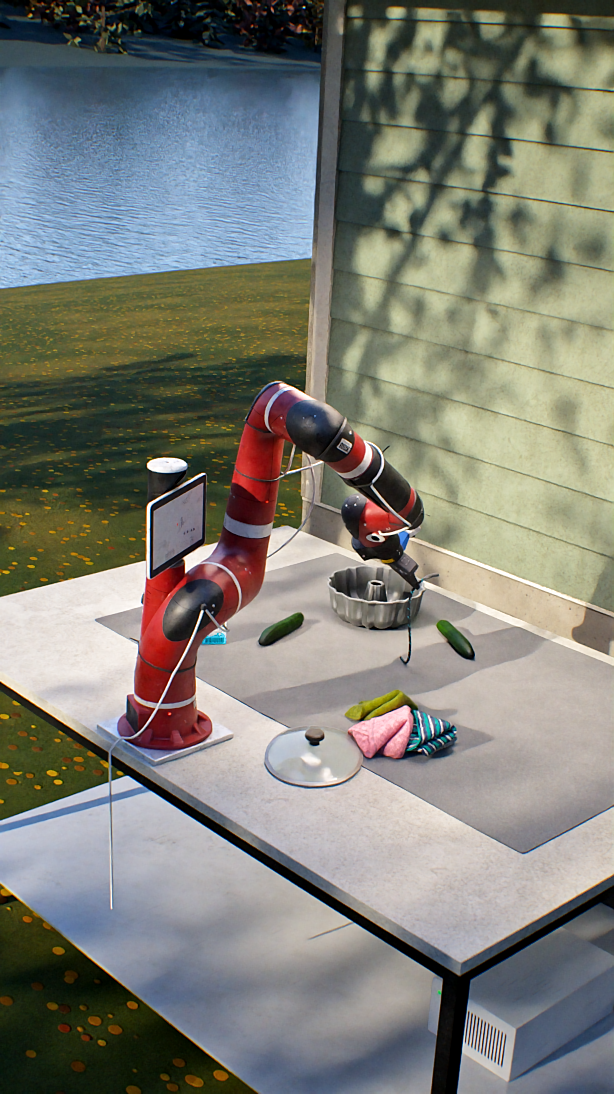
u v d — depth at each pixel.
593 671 3.602
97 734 3.157
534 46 3.703
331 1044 3.232
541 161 3.771
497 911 2.585
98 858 3.920
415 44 3.995
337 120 4.265
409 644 3.516
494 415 4.083
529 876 2.700
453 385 4.166
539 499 4.024
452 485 4.251
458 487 4.235
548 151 3.749
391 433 4.397
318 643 3.683
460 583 4.308
